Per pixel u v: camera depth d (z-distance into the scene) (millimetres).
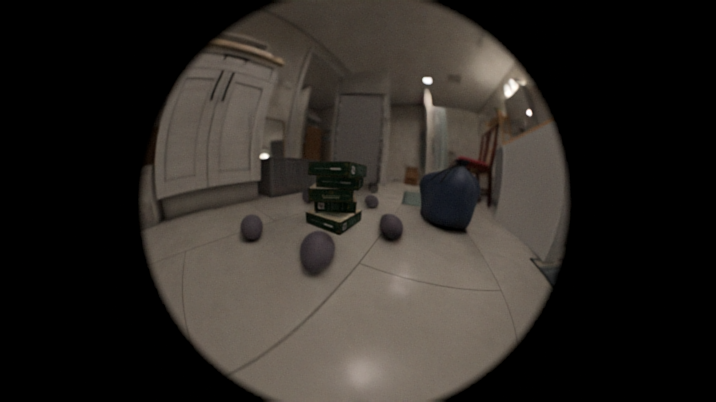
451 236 315
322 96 2588
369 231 347
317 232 197
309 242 177
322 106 3190
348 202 369
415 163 2976
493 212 663
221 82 153
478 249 225
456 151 2350
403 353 57
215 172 315
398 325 94
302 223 360
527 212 170
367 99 817
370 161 948
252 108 380
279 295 120
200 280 67
